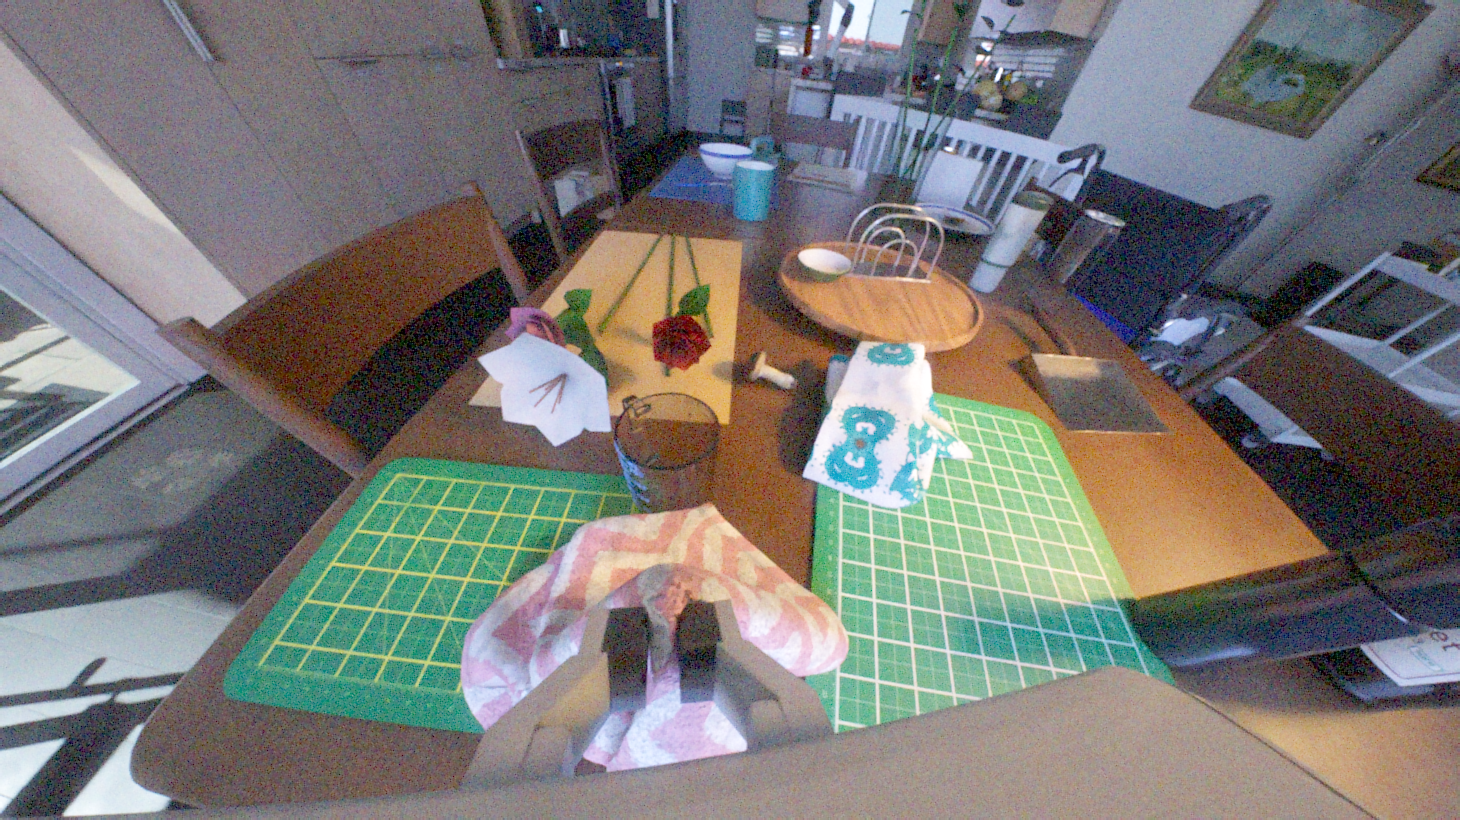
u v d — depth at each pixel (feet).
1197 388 1.876
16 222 2.638
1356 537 4.088
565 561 0.723
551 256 7.029
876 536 0.911
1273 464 4.911
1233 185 8.708
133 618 2.392
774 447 1.090
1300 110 7.292
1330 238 8.548
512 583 0.751
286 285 0.952
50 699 1.999
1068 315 1.935
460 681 0.624
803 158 10.566
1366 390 1.312
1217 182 8.722
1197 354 3.619
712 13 14.755
